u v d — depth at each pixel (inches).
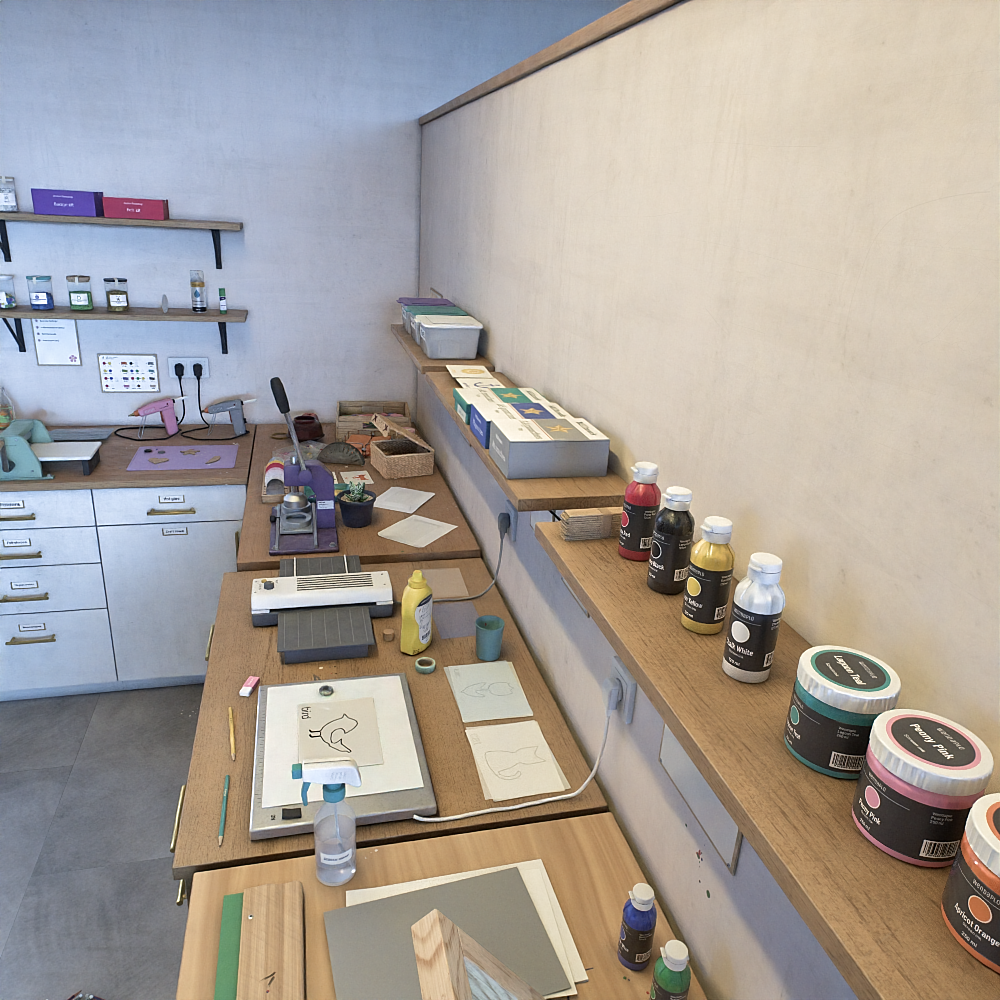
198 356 126.93
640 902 40.84
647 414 46.83
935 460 25.68
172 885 85.74
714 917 41.10
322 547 86.73
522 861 48.72
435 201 113.43
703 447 40.45
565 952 42.75
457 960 25.56
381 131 121.76
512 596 79.05
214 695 62.75
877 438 28.23
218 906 44.45
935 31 25.06
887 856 21.68
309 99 117.80
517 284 73.18
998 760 23.74
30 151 111.57
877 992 17.89
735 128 36.49
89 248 117.68
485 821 51.68
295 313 128.24
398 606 77.98
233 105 115.66
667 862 46.36
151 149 115.10
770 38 33.60
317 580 75.64
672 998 38.04
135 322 122.85
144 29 109.77
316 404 134.38
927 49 25.39
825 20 30.14
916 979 18.19
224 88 114.62
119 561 108.22
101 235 117.46
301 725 58.01
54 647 110.31
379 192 124.82
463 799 53.45
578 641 60.23
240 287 124.78
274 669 66.60
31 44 107.27
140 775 101.28
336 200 123.69
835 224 30.00
